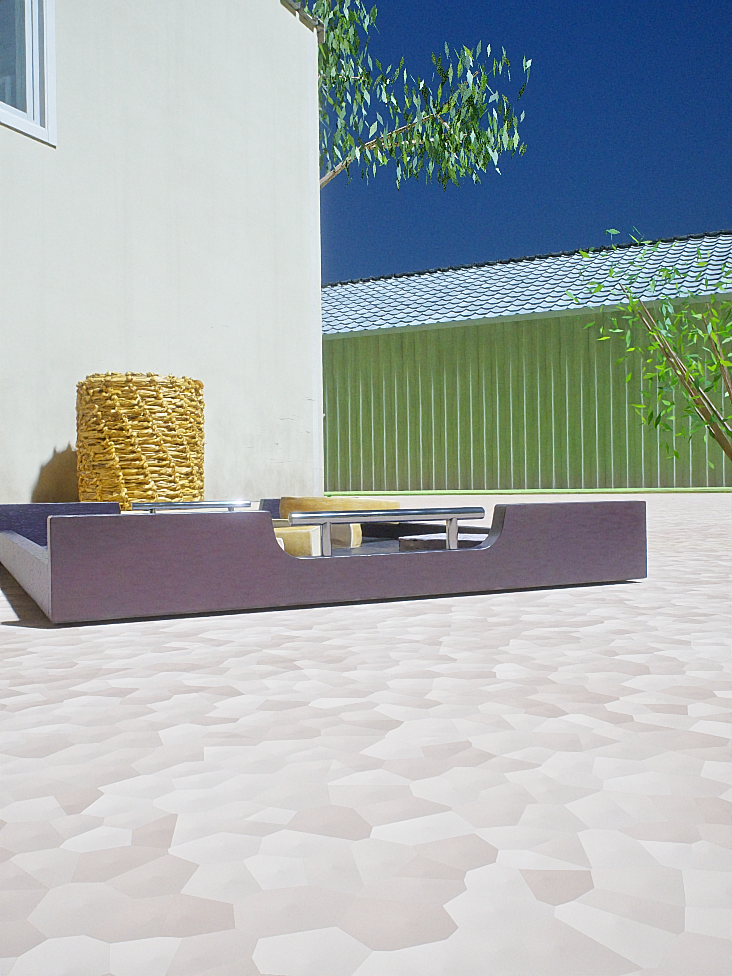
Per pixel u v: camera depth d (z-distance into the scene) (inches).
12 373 127.73
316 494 205.66
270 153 189.77
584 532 26.06
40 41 134.03
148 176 154.58
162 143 158.03
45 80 133.76
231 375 176.03
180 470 125.45
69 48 138.35
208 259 169.74
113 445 122.26
